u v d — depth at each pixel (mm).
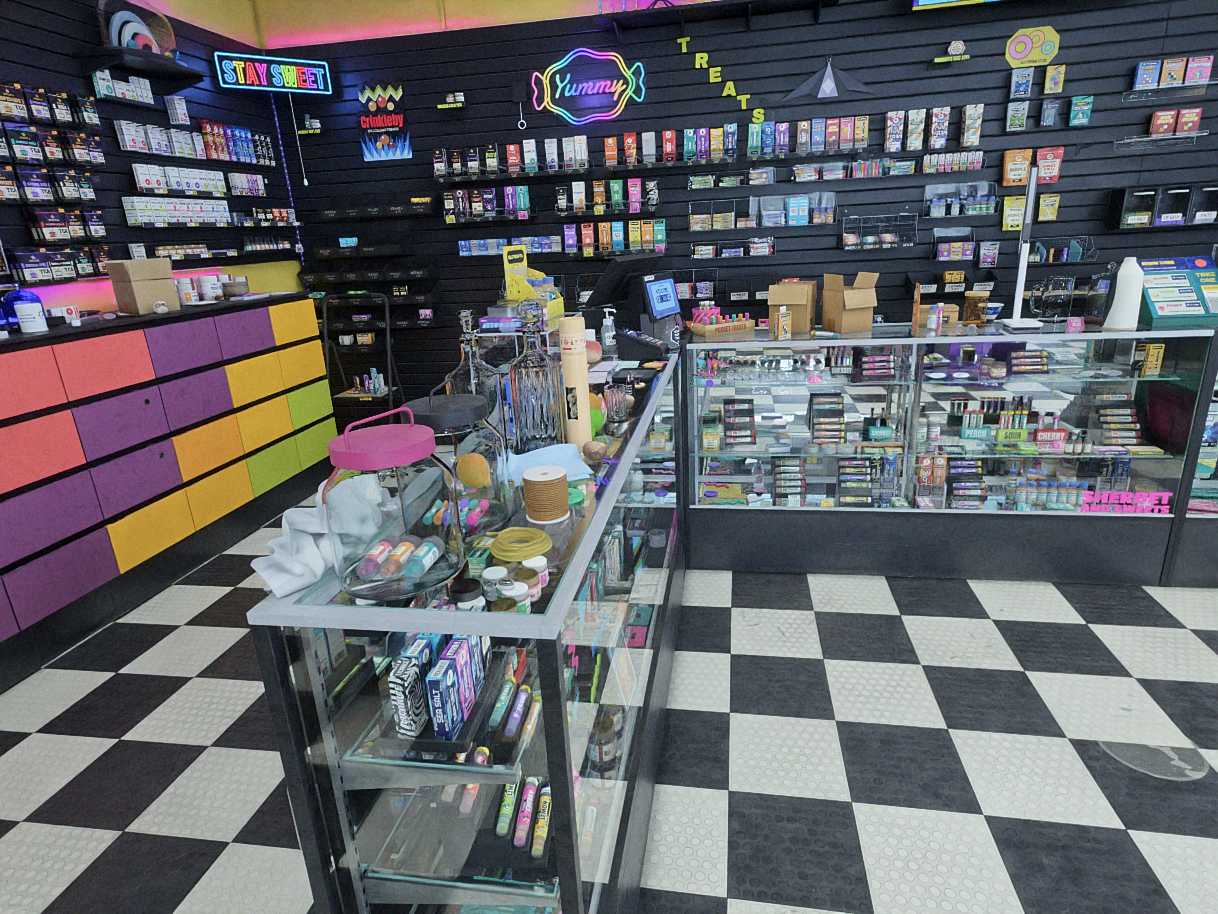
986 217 3869
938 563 2746
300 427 3844
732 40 3813
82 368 2580
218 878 1633
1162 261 2566
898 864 1571
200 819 1803
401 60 4135
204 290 3555
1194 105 3564
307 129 4255
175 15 3632
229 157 3943
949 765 1840
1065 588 2648
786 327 2620
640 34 3879
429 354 4681
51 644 2546
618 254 4101
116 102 3225
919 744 1916
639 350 2380
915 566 2765
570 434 1419
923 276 4012
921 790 1765
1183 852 1572
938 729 1967
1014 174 3710
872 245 3833
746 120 3921
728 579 2842
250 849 1704
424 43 4084
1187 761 1820
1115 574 2642
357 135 4314
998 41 3615
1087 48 3563
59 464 2495
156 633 2684
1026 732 1941
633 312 2780
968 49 3647
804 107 3853
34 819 1839
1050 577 2687
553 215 4261
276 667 904
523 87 4035
